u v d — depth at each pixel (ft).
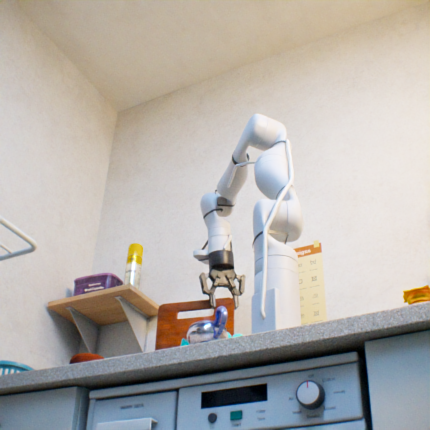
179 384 4.017
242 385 3.787
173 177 8.352
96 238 8.435
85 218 8.320
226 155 8.087
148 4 8.060
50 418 4.299
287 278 4.016
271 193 4.767
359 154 7.052
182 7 8.086
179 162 8.455
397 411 3.202
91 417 4.233
